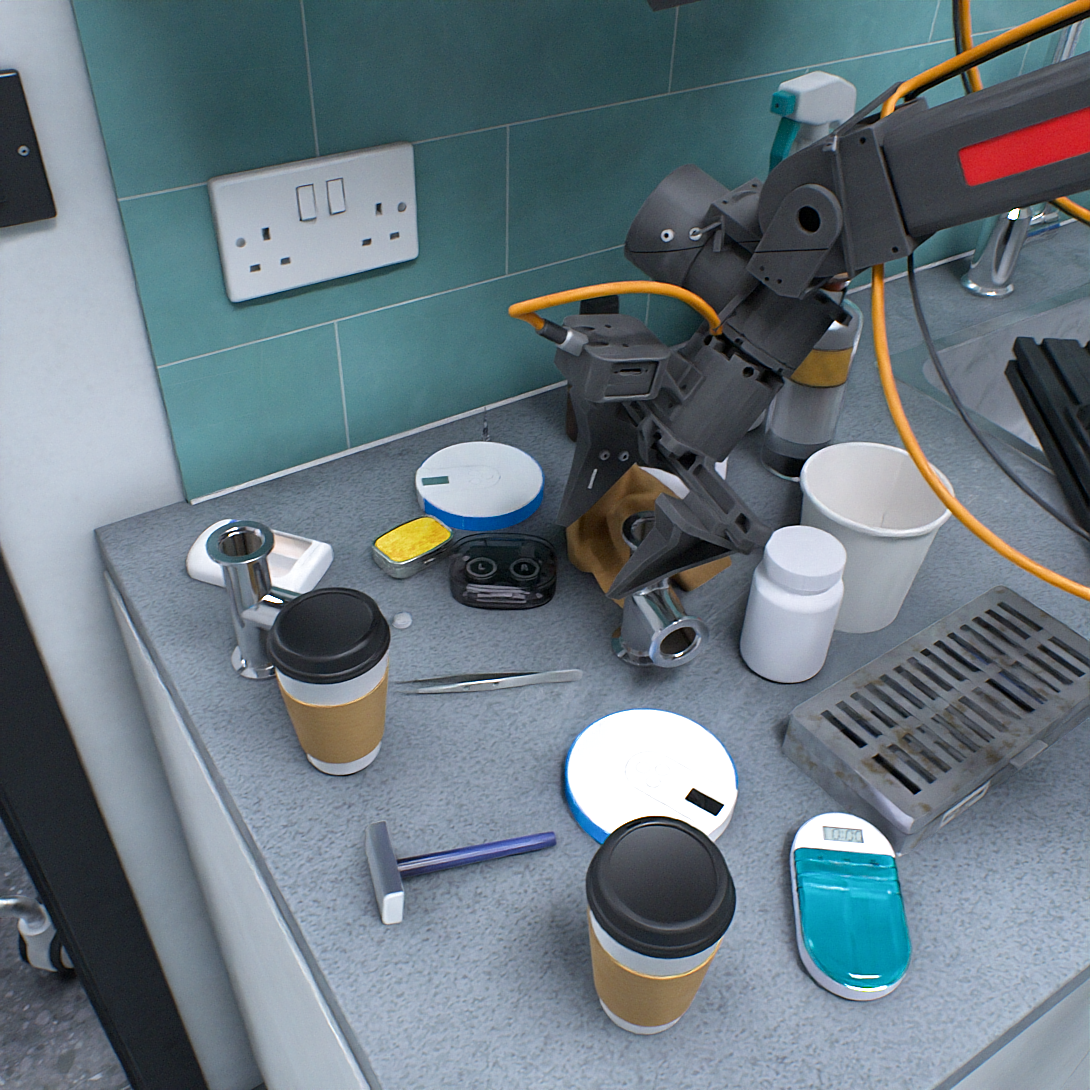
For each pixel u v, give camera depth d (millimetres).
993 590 733
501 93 784
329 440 874
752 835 618
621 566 783
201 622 736
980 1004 545
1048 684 714
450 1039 524
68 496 783
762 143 951
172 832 1042
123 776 966
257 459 846
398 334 853
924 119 473
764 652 693
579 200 876
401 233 793
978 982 554
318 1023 604
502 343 916
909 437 503
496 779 643
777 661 692
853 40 941
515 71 780
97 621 857
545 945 563
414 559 769
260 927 702
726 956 561
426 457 889
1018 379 980
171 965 1158
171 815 1028
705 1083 511
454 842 609
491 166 813
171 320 743
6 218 647
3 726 851
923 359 1030
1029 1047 760
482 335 899
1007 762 634
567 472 879
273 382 815
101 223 688
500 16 750
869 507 770
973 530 493
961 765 618
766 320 568
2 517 764
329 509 834
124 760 956
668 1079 512
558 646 728
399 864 576
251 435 830
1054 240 1249
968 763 619
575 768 632
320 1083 712
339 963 552
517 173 829
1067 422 882
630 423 663
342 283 800
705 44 858
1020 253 1220
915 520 747
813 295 561
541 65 789
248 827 613
